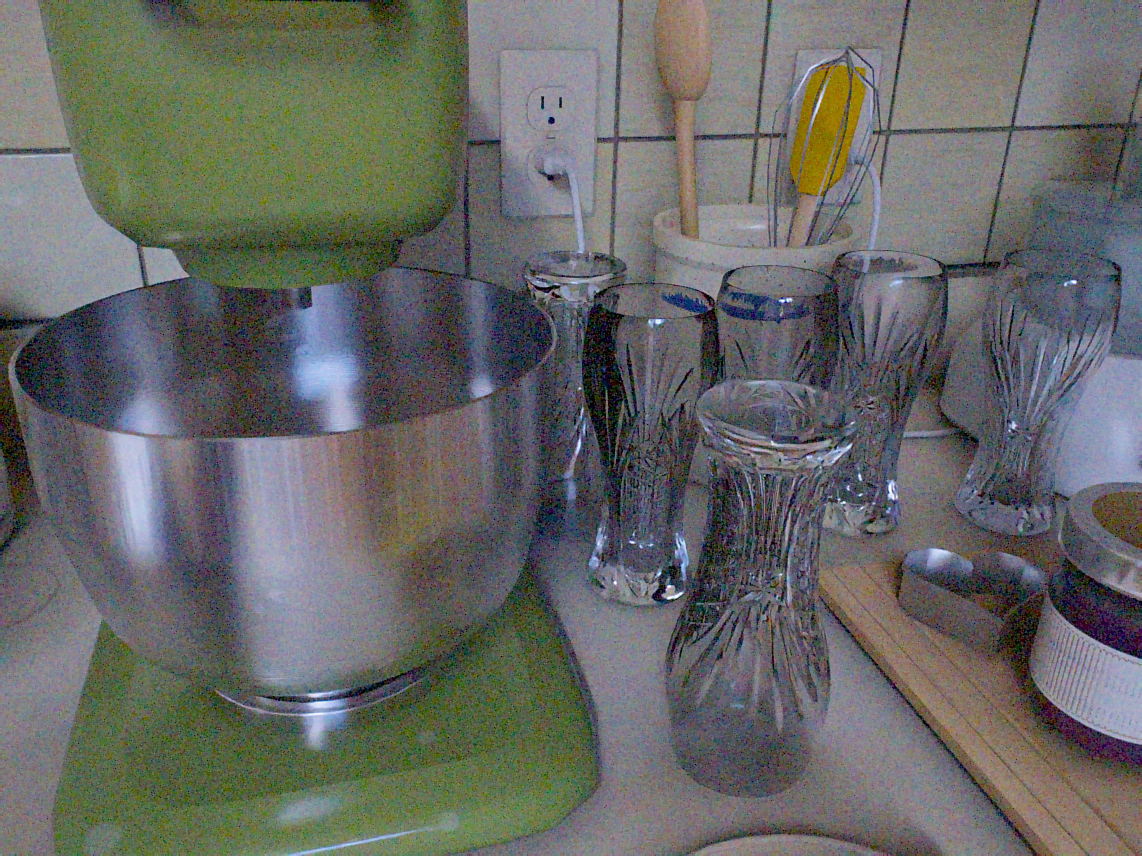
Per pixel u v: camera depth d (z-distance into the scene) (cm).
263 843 35.8
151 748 39.2
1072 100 79.2
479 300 46.3
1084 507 40.9
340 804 37.0
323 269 34.1
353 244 34.3
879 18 72.3
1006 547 57.5
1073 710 41.2
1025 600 48.2
